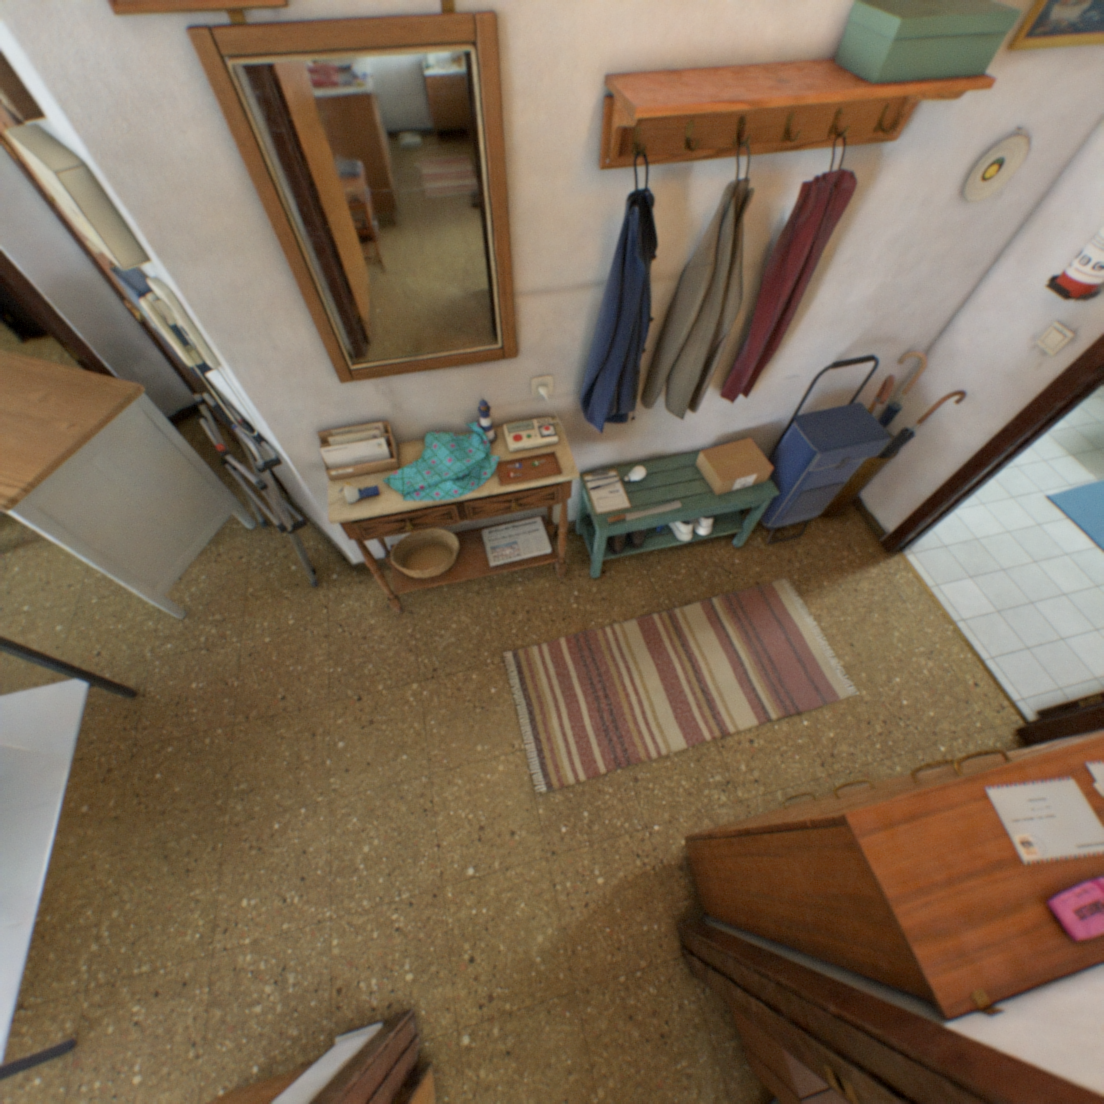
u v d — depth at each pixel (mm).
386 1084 1226
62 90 925
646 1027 1572
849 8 1102
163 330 1385
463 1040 1552
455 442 1793
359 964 1649
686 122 1194
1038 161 1517
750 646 2259
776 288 1555
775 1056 1289
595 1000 1605
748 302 1693
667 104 995
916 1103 617
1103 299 1536
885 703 2130
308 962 1651
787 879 1064
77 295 2351
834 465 2058
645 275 1359
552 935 1695
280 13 911
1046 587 2443
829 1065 799
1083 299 1531
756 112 1212
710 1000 1608
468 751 2012
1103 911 716
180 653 2225
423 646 2252
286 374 1506
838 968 962
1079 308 1597
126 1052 1532
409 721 2073
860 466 2314
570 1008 1595
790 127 1258
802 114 1240
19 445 1671
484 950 1672
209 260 1209
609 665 2206
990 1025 637
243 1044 1543
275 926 1702
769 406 2178
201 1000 1598
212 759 1988
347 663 2206
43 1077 1501
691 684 2163
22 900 1550
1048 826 793
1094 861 769
